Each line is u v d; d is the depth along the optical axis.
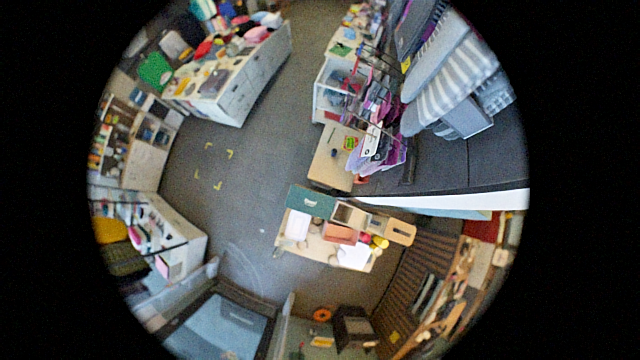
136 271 0.473
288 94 1.975
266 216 1.697
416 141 0.278
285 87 2.001
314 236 0.947
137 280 0.412
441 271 0.799
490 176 0.084
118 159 0.852
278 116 1.911
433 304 0.651
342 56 1.163
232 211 1.706
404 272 1.312
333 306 1.472
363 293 1.502
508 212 0.690
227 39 1.247
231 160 1.815
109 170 0.712
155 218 1.203
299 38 2.272
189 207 1.708
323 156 0.881
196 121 1.945
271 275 1.568
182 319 0.578
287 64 2.102
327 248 0.932
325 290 1.527
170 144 1.773
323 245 0.936
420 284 0.970
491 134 0.083
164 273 0.858
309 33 2.315
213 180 1.773
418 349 0.453
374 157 0.337
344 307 1.376
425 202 0.269
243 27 1.162
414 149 0.271
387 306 1.216
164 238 1.175
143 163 1.263
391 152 0.320
